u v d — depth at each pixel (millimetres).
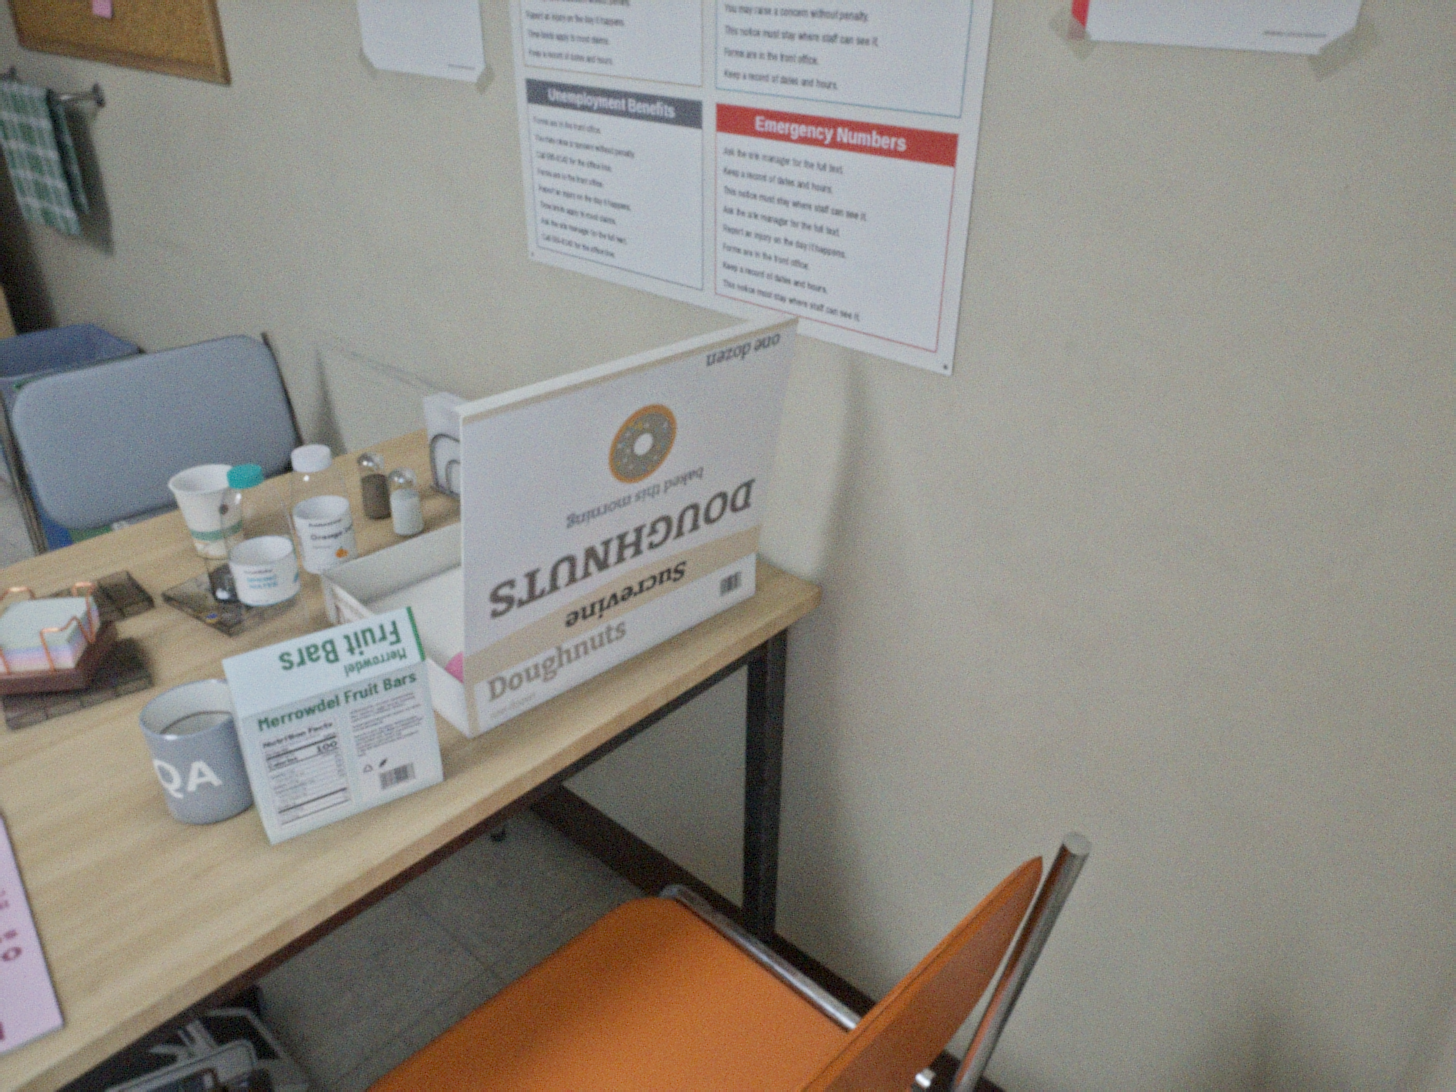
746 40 1125
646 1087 1074
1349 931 1028
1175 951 1171
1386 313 828
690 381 1022
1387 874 983
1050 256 990
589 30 1266
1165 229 915
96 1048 768
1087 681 1125
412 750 965
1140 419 987
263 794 901
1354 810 983
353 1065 1570
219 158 1978
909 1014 725
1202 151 874
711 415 1071
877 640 1304
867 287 1133
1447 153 769
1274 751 1014
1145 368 968
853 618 1317
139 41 2006
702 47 1166
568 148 1358
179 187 2129
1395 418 849
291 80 1728
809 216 1150
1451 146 766
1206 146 871
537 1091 1069
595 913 1818
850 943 1547
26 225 2793
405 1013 1646
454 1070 1090
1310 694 972
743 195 1199
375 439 1959
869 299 1136
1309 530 922
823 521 1294
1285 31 806
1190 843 1111
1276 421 909
